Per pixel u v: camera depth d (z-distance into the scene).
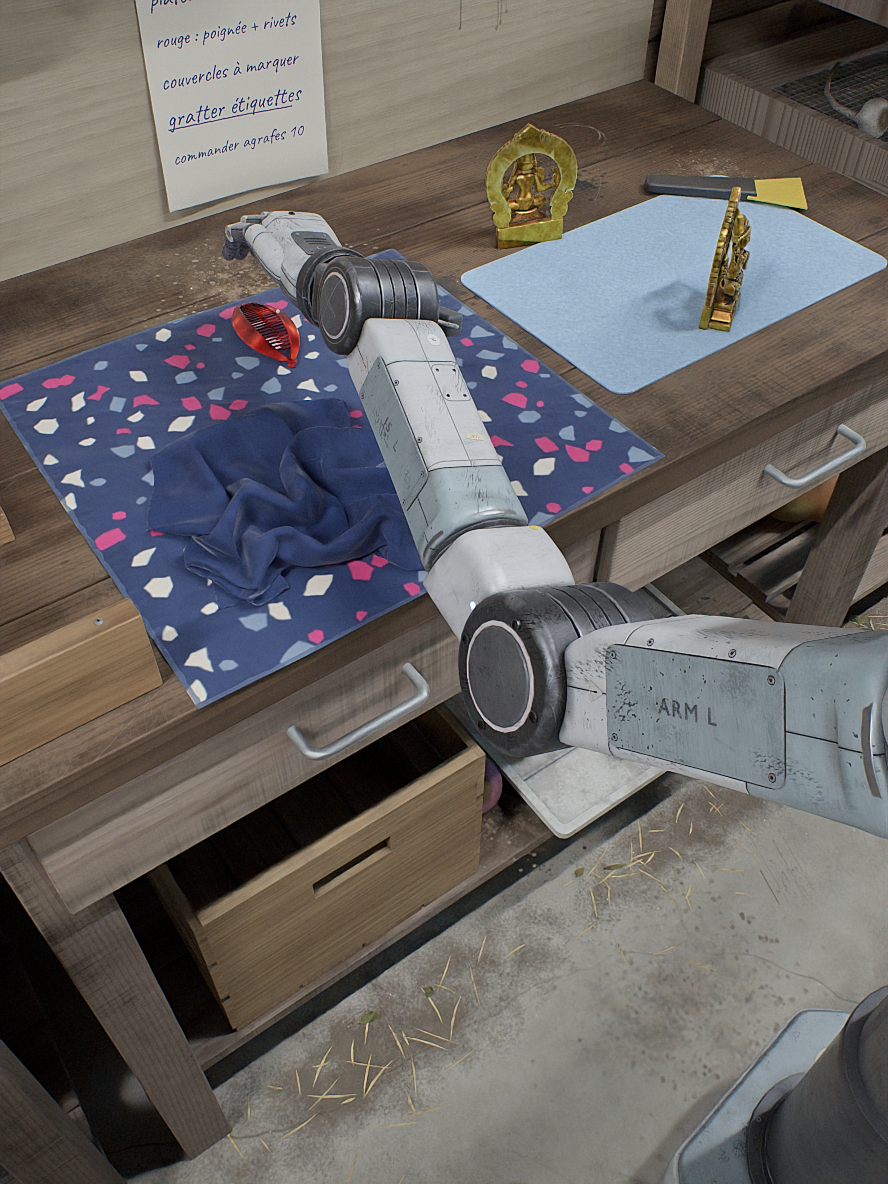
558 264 1.097
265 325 0.992
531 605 0.585
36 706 0.665
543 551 0.656
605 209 1.184
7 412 0.928
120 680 0.697
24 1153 0.966
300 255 0.832
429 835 1.211
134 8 0.990
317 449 0.849
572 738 0.568
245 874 1.353
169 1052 1.086
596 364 0.978
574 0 1.284
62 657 0.652
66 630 0.661
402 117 1.241
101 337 1.008
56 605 0.775
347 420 0.891
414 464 0.690
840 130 1.350
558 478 0.873
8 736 0.667
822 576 1.450
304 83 1.136
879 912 1.549
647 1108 1.364
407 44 1.185
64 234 1.085
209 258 1.106
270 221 0.864
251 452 0.883
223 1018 1.242
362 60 1.164
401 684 0.884
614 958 1.499
